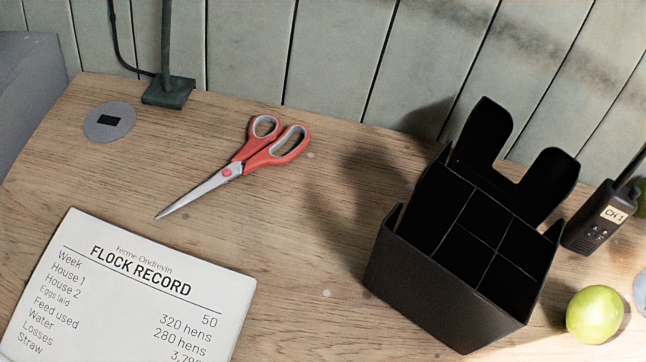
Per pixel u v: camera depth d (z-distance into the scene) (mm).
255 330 366
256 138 493
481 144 500
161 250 373
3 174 432
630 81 425
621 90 442
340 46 479
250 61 512
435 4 417
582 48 412
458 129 548
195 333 331
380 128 555
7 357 266
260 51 498
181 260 371
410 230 455
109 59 528
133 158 458
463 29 434
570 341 401
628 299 448
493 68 465
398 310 394
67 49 515
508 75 468
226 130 508
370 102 539
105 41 503
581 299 380
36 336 290
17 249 356
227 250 411
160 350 315
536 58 440
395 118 552
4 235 360
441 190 408
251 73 526
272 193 463
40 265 332
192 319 339
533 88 474
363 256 433
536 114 504
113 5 456
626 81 429
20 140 461
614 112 468
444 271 310
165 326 329
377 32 457
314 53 491
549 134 524
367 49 477
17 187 400
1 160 422
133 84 535
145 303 338
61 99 497
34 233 373
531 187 485
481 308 308
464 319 333
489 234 400
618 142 505
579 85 452
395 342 380
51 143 449
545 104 488
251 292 366
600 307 356
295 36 476
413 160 530
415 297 360
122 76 551
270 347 358
